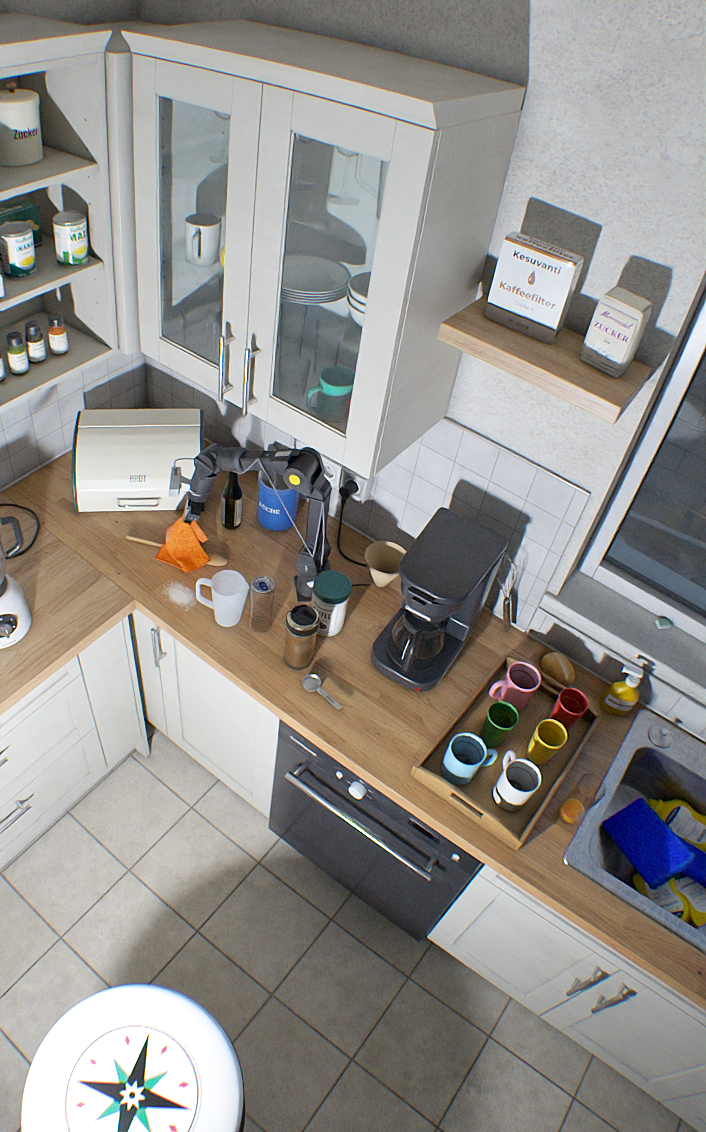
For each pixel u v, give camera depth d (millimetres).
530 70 1211
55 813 2164
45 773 2005
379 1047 1925
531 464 1670
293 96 1167
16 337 1598
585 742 1678
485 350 1366
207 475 1800
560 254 1285
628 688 1729
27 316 1858
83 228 1544
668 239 1230
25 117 1359
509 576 1894
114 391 2328
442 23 1253
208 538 2080
